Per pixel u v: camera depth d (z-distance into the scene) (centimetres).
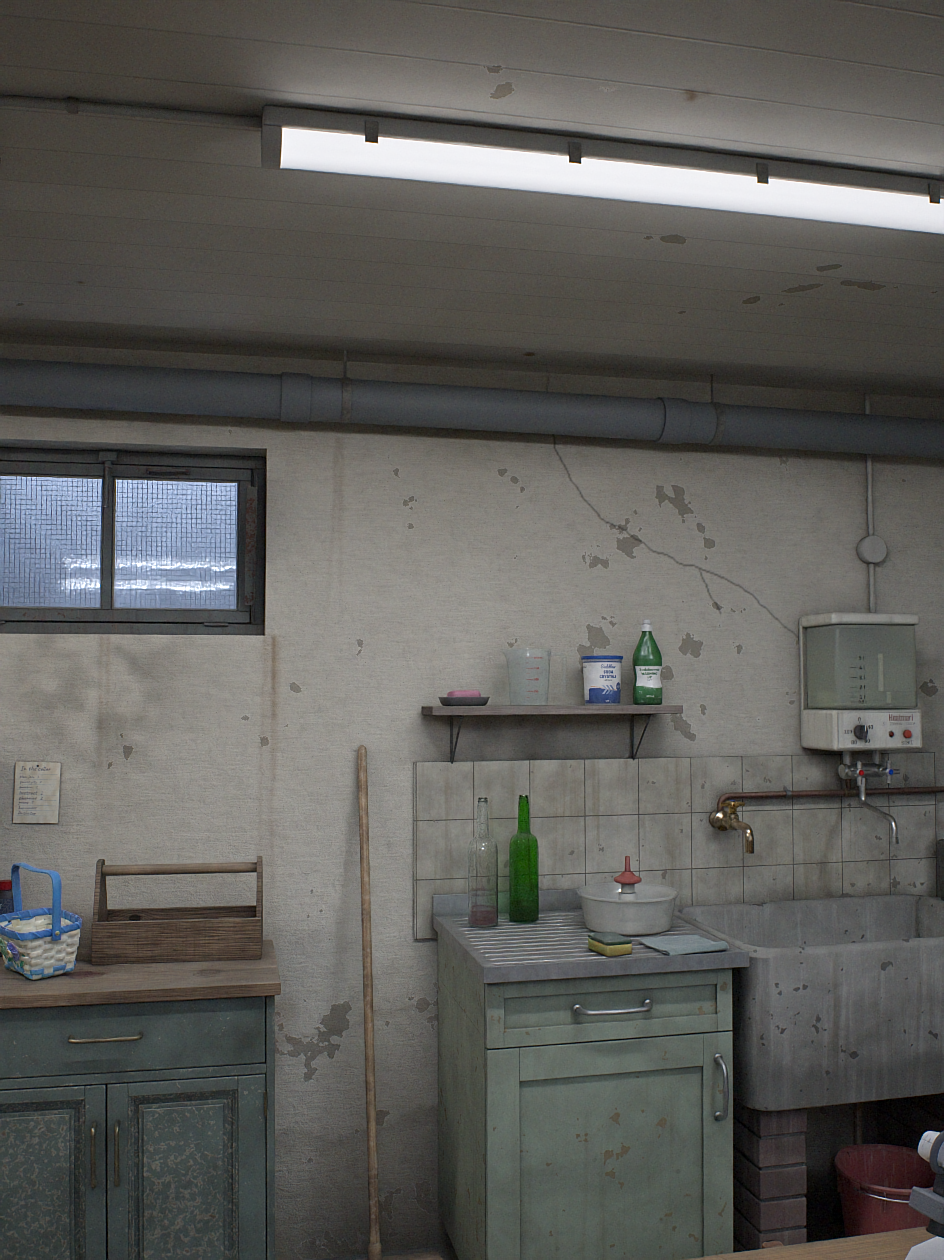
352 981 287.6
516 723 300.4
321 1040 285.0
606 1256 240.3
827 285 239.9
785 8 141.0
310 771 288.0
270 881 284.6
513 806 297.9
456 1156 265.6
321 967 286.1
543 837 299.2
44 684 275.1
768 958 248.7
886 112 166.8
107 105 162.3
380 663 293.3
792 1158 254.1
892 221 189.0
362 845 282.7
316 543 291.4
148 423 283.7
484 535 301.2
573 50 150.9
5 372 263.5
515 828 297.7
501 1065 236.7
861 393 327.9
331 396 280.0
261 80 158.1
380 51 151.0
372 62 153.7
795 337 275.8
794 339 277.4
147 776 279.4
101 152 178.9
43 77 156.2
